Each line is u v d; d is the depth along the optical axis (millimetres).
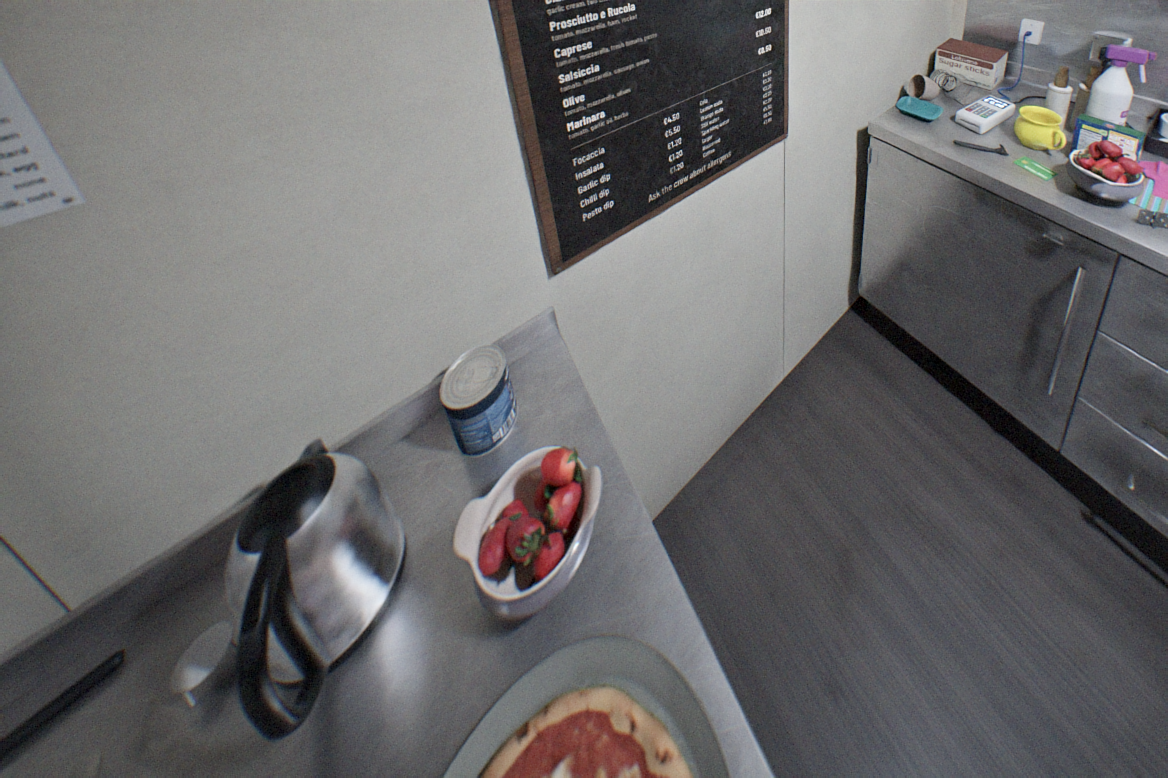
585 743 431
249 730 451
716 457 1304
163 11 449
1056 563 1084
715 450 1314
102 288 462
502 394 665
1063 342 1054
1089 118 1148
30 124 411
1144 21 1329
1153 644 968
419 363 692
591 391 941
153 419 509
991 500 1195
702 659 481
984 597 1038
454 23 623
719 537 1148
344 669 484
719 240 1114
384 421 660
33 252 429
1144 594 1034
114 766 435
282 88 520
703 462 1285
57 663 488
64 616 489
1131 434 1029
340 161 572
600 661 478
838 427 1363
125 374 487
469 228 698
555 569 494
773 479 1253
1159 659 950
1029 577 1065
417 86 610
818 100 1273
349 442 635
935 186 1279
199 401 532
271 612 430
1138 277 948
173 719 458
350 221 593
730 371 1275
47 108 416
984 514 1170
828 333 1637
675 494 1227
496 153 701
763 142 1119
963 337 1323
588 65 755
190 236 497
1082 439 1119
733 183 1102
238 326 540
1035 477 1236
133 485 510
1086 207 1026
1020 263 1138
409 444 675
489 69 667
